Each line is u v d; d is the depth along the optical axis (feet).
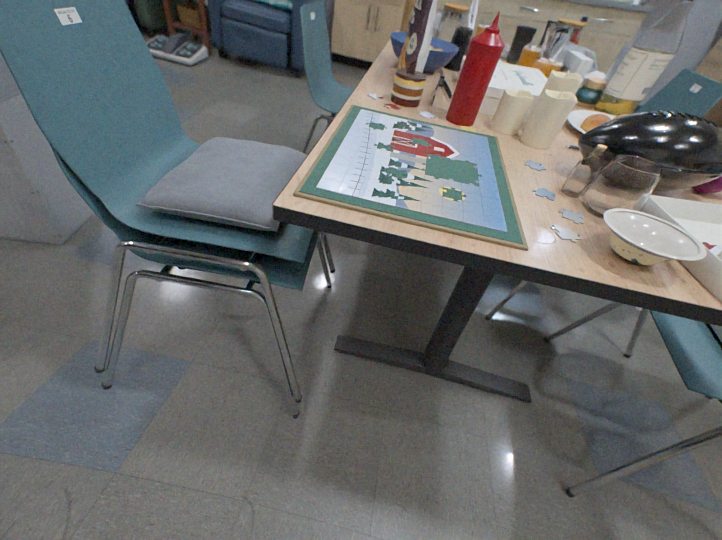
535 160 2.930
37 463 3.034
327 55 6.354
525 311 5.196
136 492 2.961
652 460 2.987
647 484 3.689
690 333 3.132
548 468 3.607
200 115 8.335
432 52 4.175
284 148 3.169
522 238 1.990
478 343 4.604
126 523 2.828
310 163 2.299
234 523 2.898
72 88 2.427
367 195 2.055
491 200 2.246
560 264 1.894
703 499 3.697
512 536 3.148
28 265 4.436
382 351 4.114
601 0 11.182
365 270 5.296
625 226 2.086
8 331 3.802
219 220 2.591
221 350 3.948
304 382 3.815
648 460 3.006
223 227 2.728
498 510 3.263
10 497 2.876
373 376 3.998
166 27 12.961
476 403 3.971
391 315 4.713
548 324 5.075
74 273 4.441
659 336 5.267
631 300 1.860
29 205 4.376
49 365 3.598
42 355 3.661
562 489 3.493
